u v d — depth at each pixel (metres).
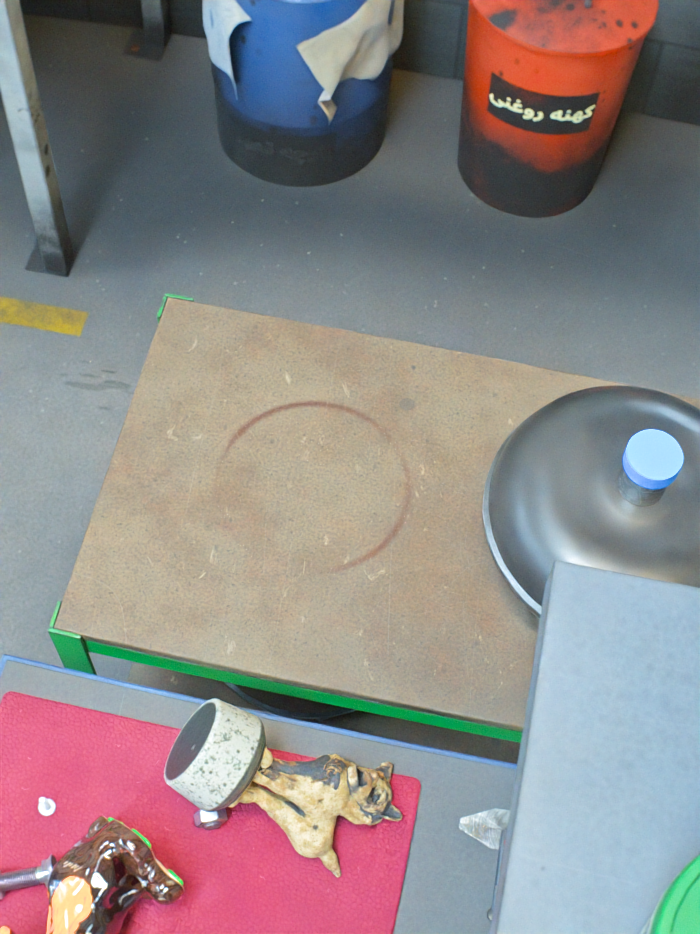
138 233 2.404
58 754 1.000
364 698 1.066
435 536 1.138
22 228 2.403
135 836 0.902
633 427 1.075
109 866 0.897
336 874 0.957
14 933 0.882
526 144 2.276
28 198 2.168
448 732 1.397
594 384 1.226
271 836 0.974
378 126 2.455
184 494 1.151
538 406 1.211
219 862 0.962
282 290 2.345
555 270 2.391
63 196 2.447
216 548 1.125
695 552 1.016
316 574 1.116
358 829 0.979
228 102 2.368
